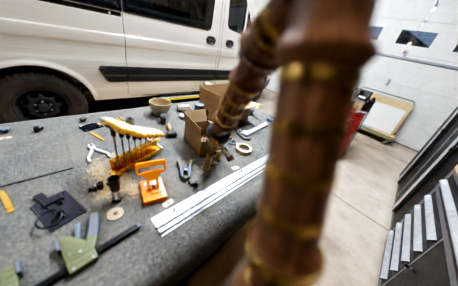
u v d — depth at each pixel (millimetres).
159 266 565
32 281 475
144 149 955
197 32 2697
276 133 222
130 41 2151
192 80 3015
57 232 584
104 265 534
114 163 820
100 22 1901
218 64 3244
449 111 3640
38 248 538
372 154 3485
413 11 3687
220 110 537
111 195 692
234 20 6946
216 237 740
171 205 751
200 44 2815
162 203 751
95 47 1966
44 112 1969
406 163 3437
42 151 860
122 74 2249
